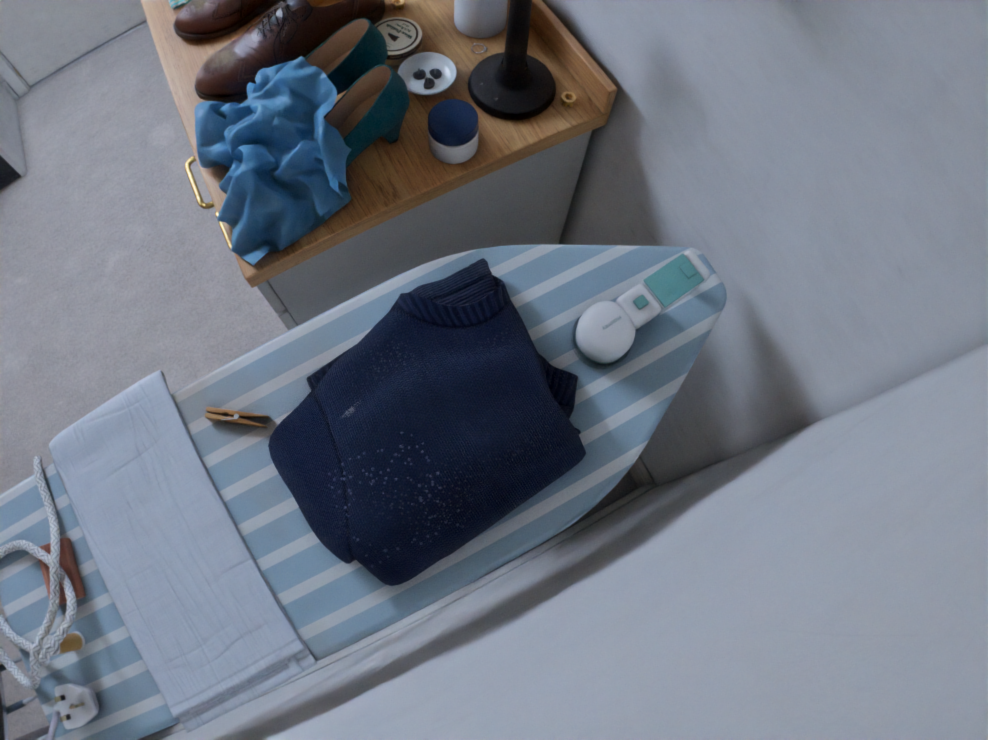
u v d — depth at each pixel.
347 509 0.602
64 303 1.647
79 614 0.618
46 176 1.762
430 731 0.348
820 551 0.275
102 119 1.822
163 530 0.642
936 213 0.448
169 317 1.643
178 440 0.668
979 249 0.421
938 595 0.155
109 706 0.592
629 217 0.983
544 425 0.627
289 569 0.645
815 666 0.168
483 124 0.823
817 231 0.608
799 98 0.534
